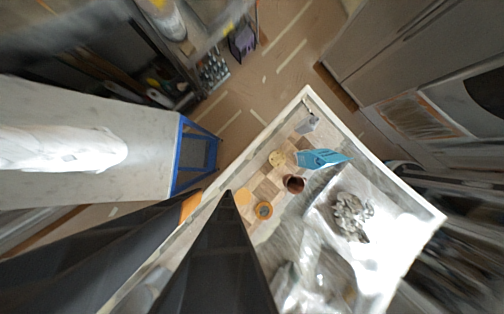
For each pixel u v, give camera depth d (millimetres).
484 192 1098
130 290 496
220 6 907
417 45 1042
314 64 1612
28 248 1209
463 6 898
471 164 1585
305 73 1590
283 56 1541
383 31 1080
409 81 1185
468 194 1170
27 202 464
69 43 574
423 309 1233
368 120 1745
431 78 1116
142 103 1163
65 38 564
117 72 977
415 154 1799
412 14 978
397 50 1102
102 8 566
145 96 1141
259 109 1492
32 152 344
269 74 1513
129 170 494
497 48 939
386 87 1296
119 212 1273
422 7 949
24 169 415
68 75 1041
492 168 1530
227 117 1428
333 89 1660
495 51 947
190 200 80
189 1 860
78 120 476
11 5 566
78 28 564
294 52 1562
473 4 885
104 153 441
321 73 1629
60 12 535
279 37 1529
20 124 462
